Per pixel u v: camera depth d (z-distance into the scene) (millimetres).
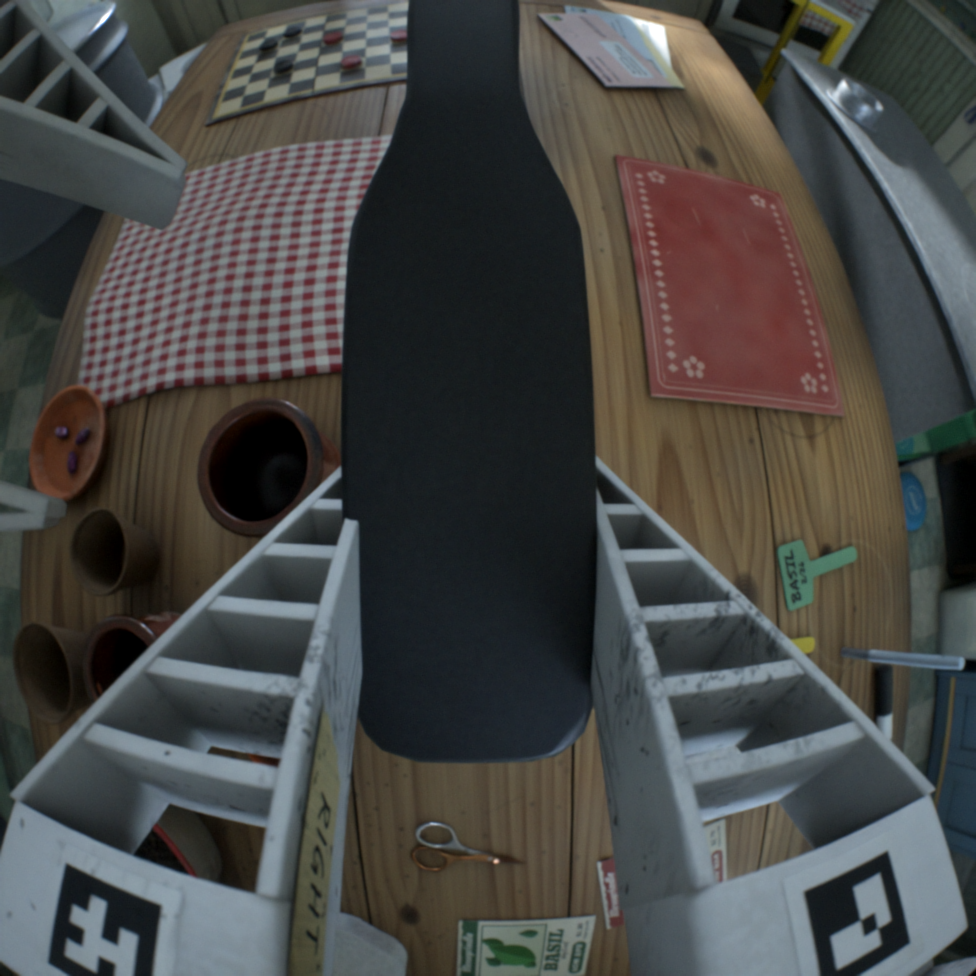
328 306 384
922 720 1012
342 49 476
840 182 742
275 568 72
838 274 424
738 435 376
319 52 476
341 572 68
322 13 515
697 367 381
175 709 56
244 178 418
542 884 295
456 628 78
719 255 409
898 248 642
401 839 301
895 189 599
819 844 50
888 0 812
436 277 78
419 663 78
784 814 307
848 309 414
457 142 77
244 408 278
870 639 342
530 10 520
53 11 518
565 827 307
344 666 66
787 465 372
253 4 1229
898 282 669
